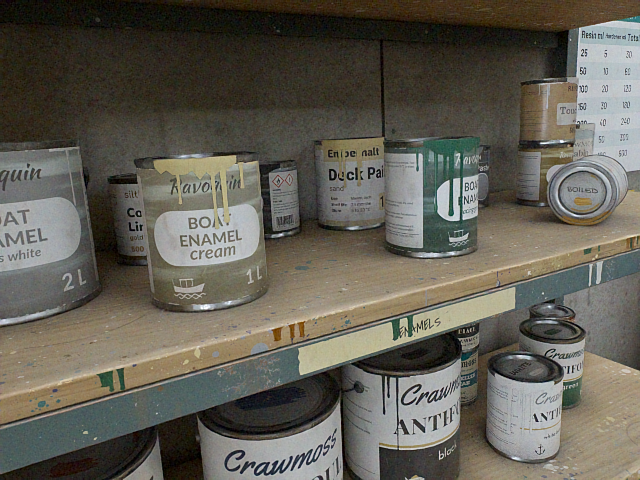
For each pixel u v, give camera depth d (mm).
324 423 580
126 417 355
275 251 652
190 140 754
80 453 539
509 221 767
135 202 596
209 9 715
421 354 728
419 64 940
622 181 715
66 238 459
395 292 473
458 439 742
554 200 727
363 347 450
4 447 319
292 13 777
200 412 603
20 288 433
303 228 790
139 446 537
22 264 432
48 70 650
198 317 434
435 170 559
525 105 867
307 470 572
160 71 718
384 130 926
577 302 1311
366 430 712
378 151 744
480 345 1150
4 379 338
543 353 899
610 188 683
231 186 435
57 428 333
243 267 454
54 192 446
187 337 393
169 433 812
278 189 713
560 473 750
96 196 702
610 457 780
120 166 712
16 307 434
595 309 1357
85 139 684
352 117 887
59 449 336
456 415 725
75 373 342
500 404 782
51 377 338
